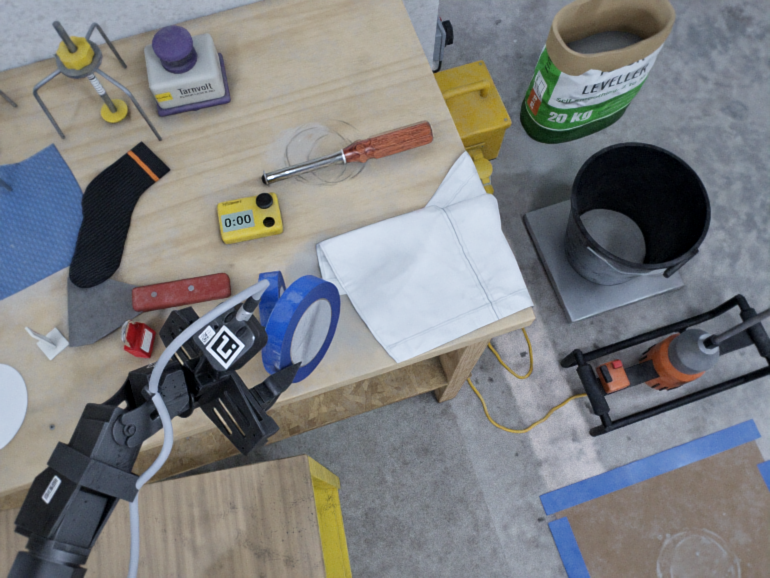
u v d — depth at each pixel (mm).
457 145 976
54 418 850
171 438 525
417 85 1009
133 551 531
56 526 487
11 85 1012
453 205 931
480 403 1653
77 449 516
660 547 1541
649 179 1601
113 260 913
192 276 912
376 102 999
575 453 1613
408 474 1599
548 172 1856
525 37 2004
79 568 494
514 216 1815
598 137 1893
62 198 949
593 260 1535
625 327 1714
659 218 1645
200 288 884
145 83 1012
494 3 2045
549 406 1650
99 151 974
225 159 969
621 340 1703
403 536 1554
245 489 910
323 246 905
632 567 1528
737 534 1549
